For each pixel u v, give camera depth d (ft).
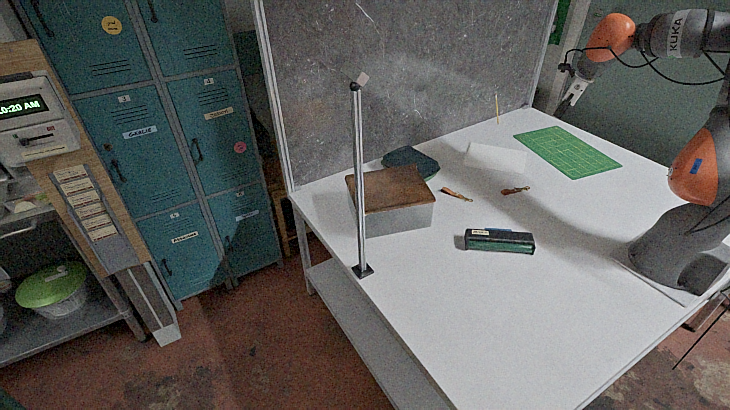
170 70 4.985
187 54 4.985
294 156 5.652
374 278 4.556
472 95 6.956
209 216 6.393
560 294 4.330
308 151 5.735
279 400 5.853
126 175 5.393
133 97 4.936
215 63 5.210
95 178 4.620
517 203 5.564
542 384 3.564
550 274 4.552
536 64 7.382
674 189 3.948
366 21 5.141
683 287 4.292
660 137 6.745
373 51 5.431
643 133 6.957
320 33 4.899
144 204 5.737
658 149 6.835
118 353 6.506
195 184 5.974
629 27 4.237
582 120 7.855
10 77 3.581
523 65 7.257
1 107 3.514
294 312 7.052
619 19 4.257
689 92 6.178
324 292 6.435
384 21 5.279
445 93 6.581
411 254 4.839
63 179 4.442
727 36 3.809
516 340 3.907
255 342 6.605
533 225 5.203
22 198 4.884
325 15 4.814
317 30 4.859
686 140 6.431
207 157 5.843
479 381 3.595
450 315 4.146
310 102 5.330
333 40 5.038
